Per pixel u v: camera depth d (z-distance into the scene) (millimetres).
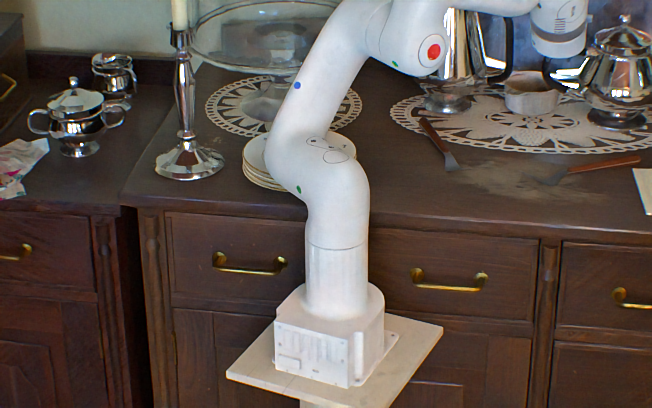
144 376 2335
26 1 2447
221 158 2026
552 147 2066
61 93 2169
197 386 2123
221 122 2156
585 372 1988
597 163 1982
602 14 2221
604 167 1986
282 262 1986
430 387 2051
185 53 1939
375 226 1938
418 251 1944
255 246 1987
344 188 1699
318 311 1788
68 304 2182
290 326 1770
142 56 2425
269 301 2022
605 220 1869
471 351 2006
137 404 2282
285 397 2107
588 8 2223
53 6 2443
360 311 1791
